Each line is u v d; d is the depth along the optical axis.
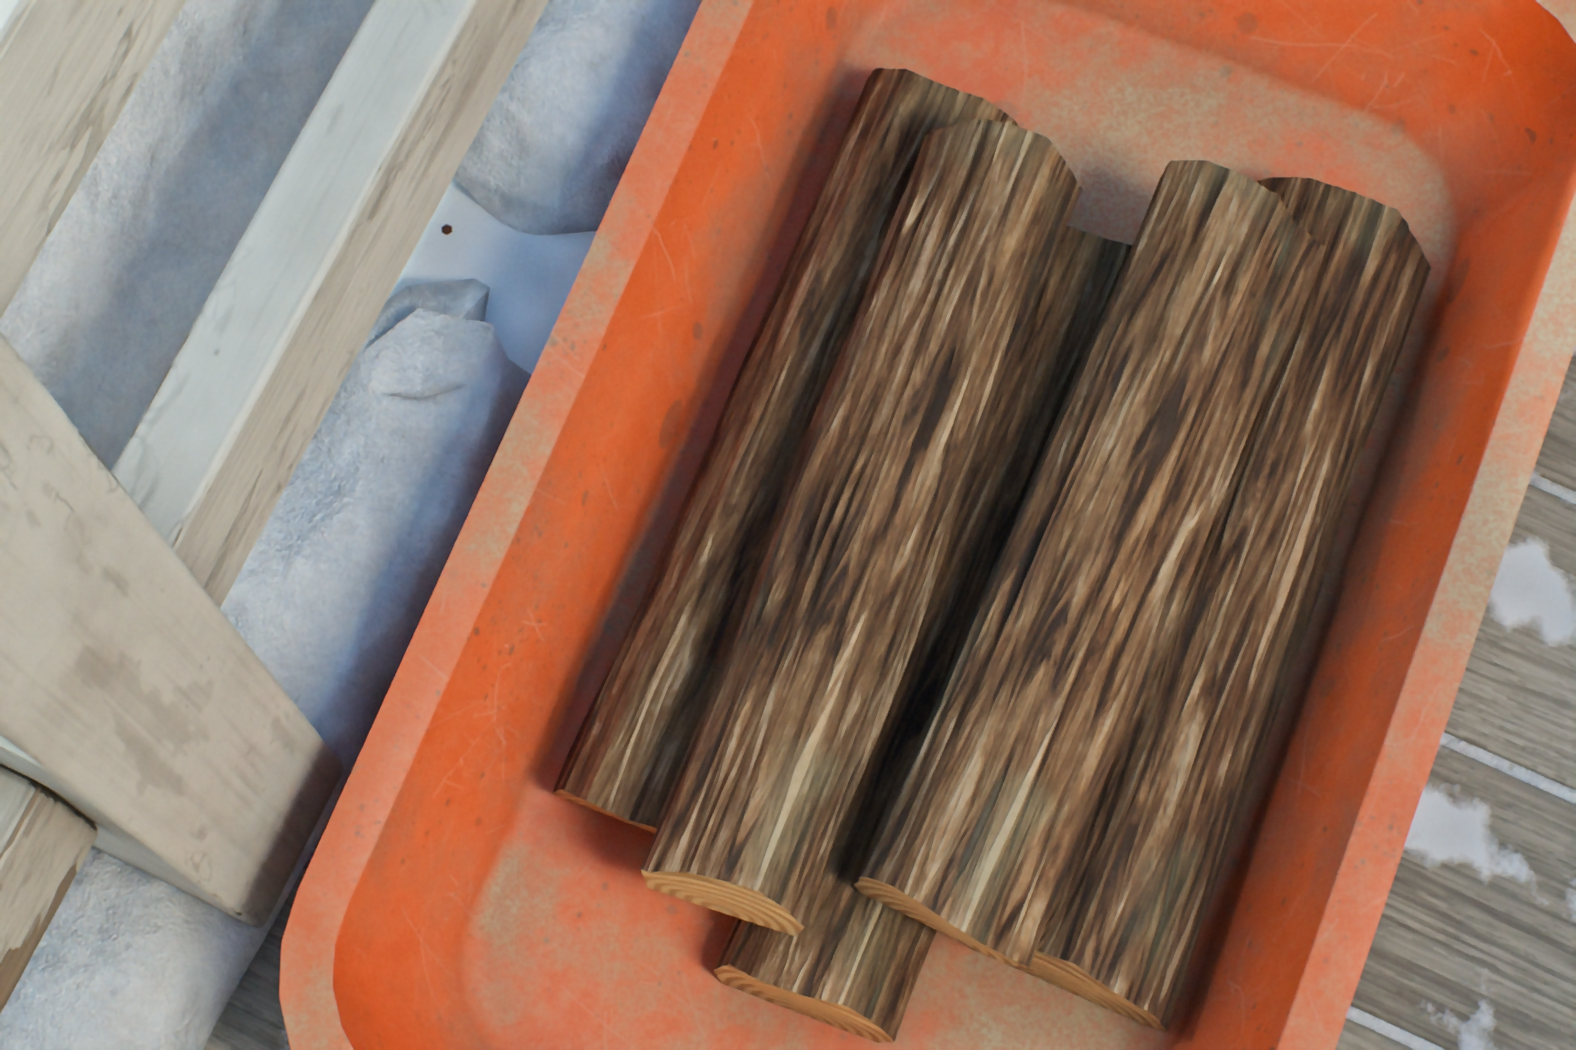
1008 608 1.223
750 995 1.275
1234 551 1.269
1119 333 1.259
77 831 1.059
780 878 1.190
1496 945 1.285
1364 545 1.316
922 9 1.419
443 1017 1.247
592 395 1.259
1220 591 1.264
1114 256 1.321
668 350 1.316
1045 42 1.413
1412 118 1.385
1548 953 1.284
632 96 1.374
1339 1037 1.272
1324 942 1.171
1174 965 1.241
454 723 1.223
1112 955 1.216
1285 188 1.336
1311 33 1.369
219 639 1.042
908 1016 1.271
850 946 1.227
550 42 1.355
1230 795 1.260
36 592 0.849
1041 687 1.204
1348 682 1.260
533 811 1.300
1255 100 1.403
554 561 1.268
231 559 1.097
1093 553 1.221
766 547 1.286
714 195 1.317
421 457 1.315
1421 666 1.205
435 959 1.254
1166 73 1.407
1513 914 1.289
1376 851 1.181
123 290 1.186
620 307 1.261
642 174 1.276
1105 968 1.214
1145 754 1.241
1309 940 1.176
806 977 1.224
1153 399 1.242
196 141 1.201
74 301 1.160
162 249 1.202
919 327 1.257
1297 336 1.299
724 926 1.284
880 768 1.252
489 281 1.385
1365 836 1.183
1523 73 1.322
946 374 1.249
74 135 0.799
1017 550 1.235
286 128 1.257
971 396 1.257
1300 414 1.289
